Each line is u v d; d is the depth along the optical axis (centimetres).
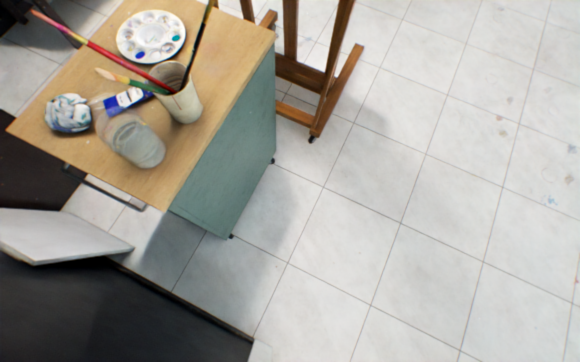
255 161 106.7
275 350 118.5
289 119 139.5
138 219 134.0
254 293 125.2
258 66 67.8
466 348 120.3
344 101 156.6
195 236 132.2
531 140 151.8
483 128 153.4
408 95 158.8
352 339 120.5
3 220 94.2
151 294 111.7
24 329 53.0
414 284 127.8
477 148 149.6
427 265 130.5
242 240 132.2
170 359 69.4
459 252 132.7
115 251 115.8
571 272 131.0
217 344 94.9
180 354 74.6
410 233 134.9
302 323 121.9
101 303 80.7
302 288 126.3
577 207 140.8
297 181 141.7
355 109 155.2
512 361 119.2
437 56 167.6
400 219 136.9
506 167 146.6
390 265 130.2
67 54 162.1
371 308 124.4
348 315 123.3
